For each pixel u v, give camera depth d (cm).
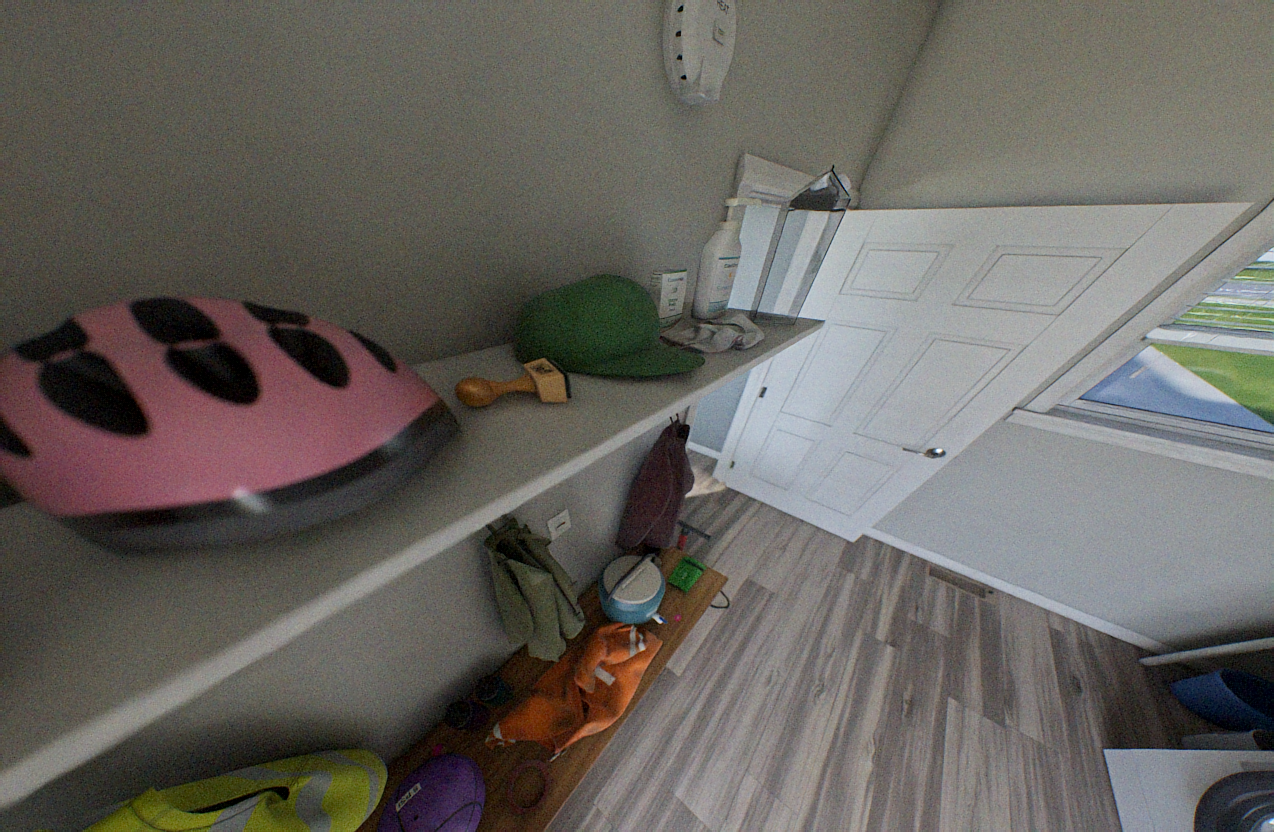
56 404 11.6
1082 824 107.3
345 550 16.7
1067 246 94.6
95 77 18.8
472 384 27.9
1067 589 159.0
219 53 21.1
